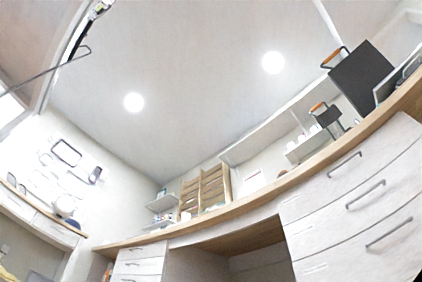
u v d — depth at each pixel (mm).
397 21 983
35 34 423
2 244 781
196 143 2185
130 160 2441
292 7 1305
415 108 345
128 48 1621
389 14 1097
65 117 2105
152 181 2616
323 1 1127
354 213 325
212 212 701
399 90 349
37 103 529
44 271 900
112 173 2179
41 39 433
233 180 1680
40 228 886
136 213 2045
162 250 789
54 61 452
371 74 722
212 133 2090
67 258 1126
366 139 417
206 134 2103
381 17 1152
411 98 330
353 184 378
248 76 1699
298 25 1383
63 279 758
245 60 1618
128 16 1457
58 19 402
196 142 2177
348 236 299
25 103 533
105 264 1313
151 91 1855
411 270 123
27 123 1609
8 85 498
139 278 725
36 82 478
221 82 1754
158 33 1536
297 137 1406
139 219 2014
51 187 1439
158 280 641
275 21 1395
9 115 1458
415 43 1166
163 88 1829
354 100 780
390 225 227
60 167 1650
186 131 2098
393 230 201
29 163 1385
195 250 898
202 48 1590
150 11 1430
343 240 303
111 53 1652
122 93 1886
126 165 2445
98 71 1760
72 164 1790
